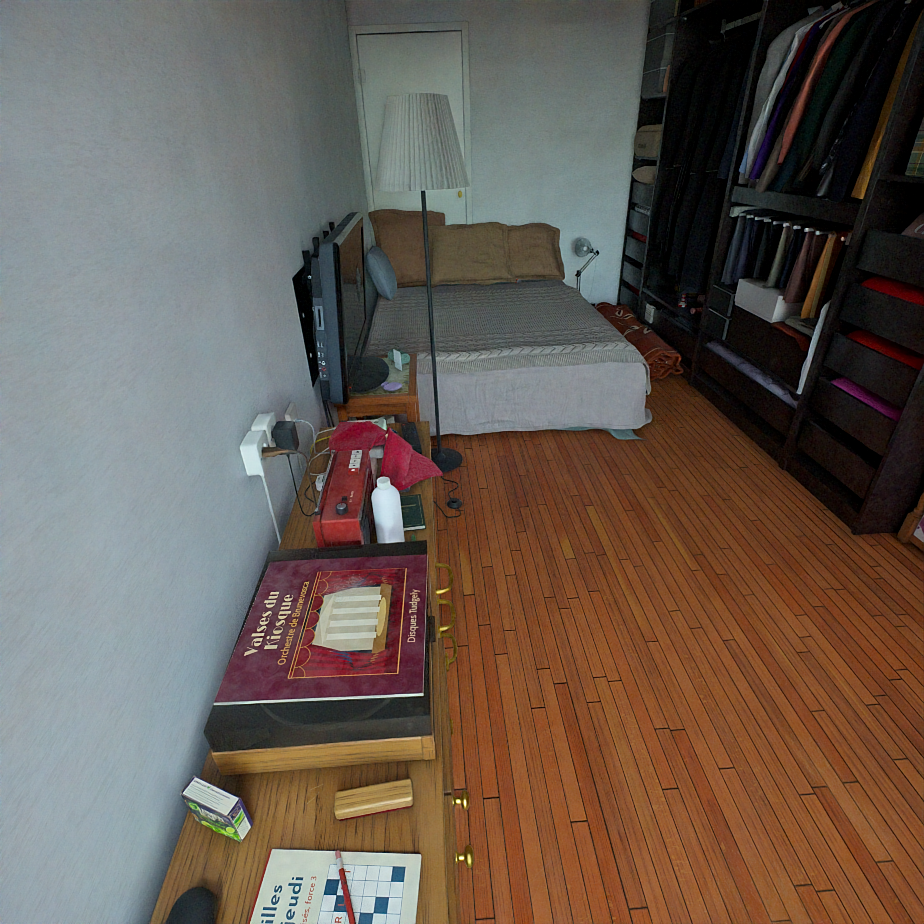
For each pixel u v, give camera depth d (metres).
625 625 1.765
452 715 1.512
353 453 1.344
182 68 0.989
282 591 0.999
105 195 0.724
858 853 1.190
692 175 3.104
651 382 3.441
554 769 1.372
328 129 2.549
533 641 1.721
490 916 1.119
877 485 1.981
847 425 2.110
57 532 0.594
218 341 1.076
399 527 1.227
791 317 2.476
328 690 0.815
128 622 0.715
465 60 3.678
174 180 0.929
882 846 1.199
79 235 0.664
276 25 1.695
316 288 1.729
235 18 1.305
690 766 1.366
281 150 1.659
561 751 1.412
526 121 3.886
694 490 2.401
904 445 1.896
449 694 1.569
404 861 0.725
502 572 1.998
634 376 2.761
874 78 1.857
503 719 1.495
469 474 2.587
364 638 0.897
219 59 1.180
